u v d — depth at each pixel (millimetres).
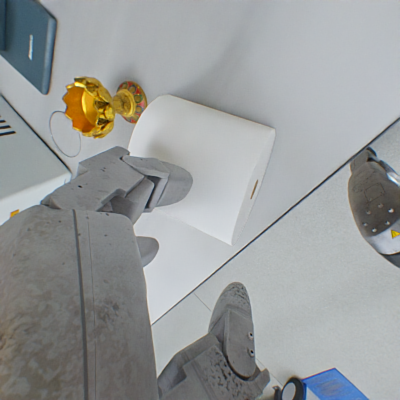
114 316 54
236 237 213
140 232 371
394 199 422
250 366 95
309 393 1635
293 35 196
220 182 166
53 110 350
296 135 224
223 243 310
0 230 65
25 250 53
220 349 98
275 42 203
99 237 65
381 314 1201
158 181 130
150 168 121
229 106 240
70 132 352
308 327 1425
